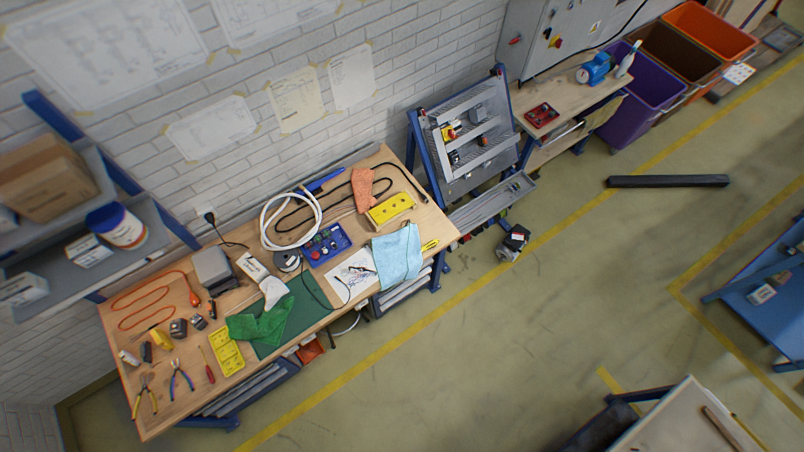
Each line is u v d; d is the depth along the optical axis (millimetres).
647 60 3002
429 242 1964
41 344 1929
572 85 2625
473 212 2412
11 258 1404
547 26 1958
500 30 2179
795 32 3853
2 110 1123
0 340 1758
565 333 2665
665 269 2868
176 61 1298
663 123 3495
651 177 3157
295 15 1419
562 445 2363
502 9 2056
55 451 2215
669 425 1702
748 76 3626
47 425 2263
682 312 2724
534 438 2381
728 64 3085
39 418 2239
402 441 2379
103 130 1329
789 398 2471
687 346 2620
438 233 2021
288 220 2063
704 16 3277
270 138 1791
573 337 2652
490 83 2138
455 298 2781
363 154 2206
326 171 2125
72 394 2412
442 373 2554
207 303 1794
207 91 1442
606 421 2248
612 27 2935
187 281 1892
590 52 2769
